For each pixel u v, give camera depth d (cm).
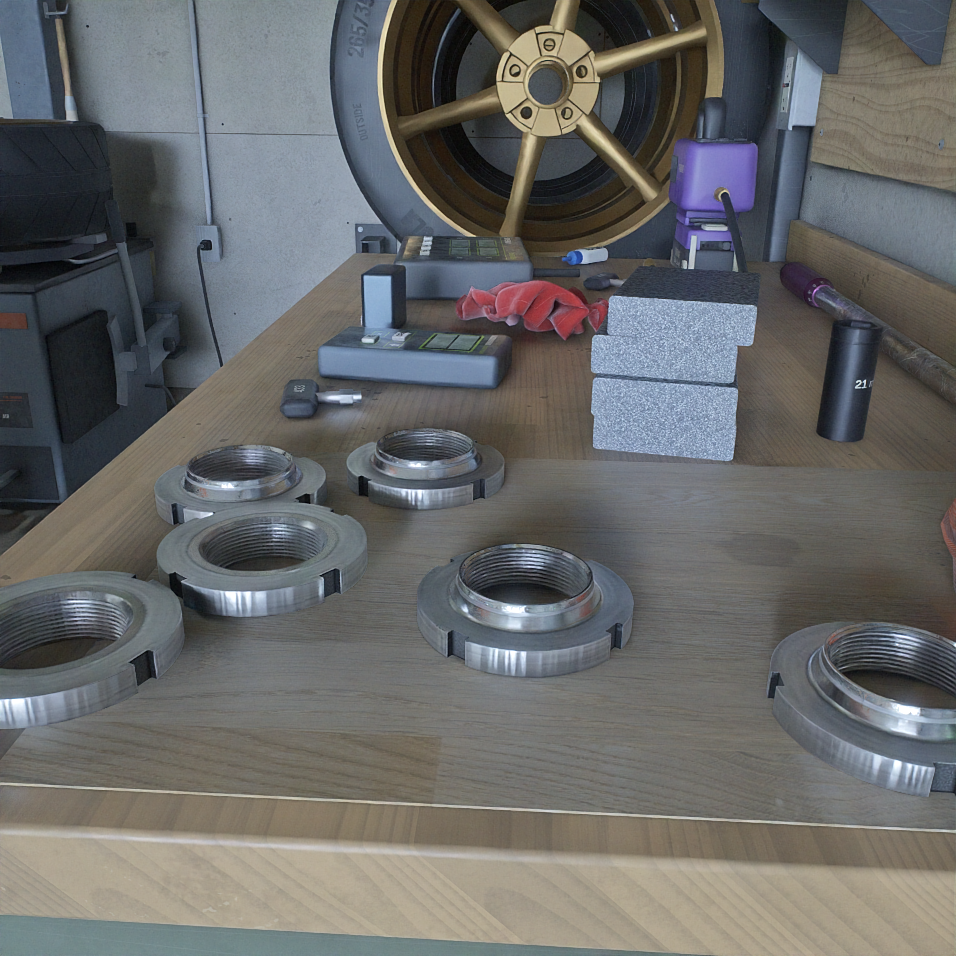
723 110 124.0
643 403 59.9
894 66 103.0
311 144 306.5
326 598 43.0
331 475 57.0
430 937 30.1
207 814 30.1
